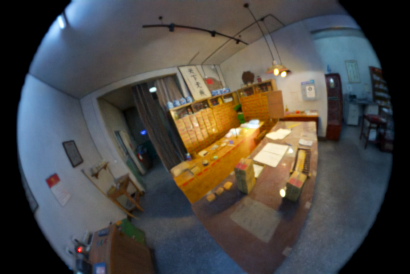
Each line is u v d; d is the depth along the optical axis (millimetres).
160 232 1149
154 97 4553
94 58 680
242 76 2807
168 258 704
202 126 2711
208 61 2845
